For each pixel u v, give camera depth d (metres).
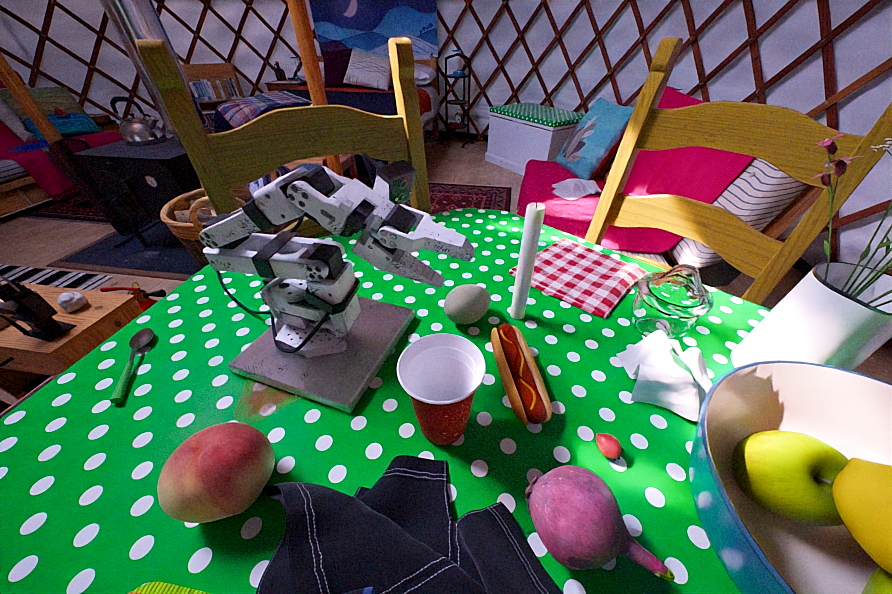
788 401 0.308
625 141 0.814
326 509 0.270
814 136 0.604
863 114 1.598
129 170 1.724
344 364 0.408
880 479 0.213
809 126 0.606
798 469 0.251
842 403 0.294
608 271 0.588
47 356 0.937
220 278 0.569
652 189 1.599
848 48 1.626
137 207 1.879
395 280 0.574
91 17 3.196
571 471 0.265
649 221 0.857
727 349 0.450
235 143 0.587
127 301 1.079
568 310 0.513
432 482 0.312
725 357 0.439
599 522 0.233
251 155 0.608
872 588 0.218
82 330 0.968
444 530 0.280
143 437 0.352
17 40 2.986
